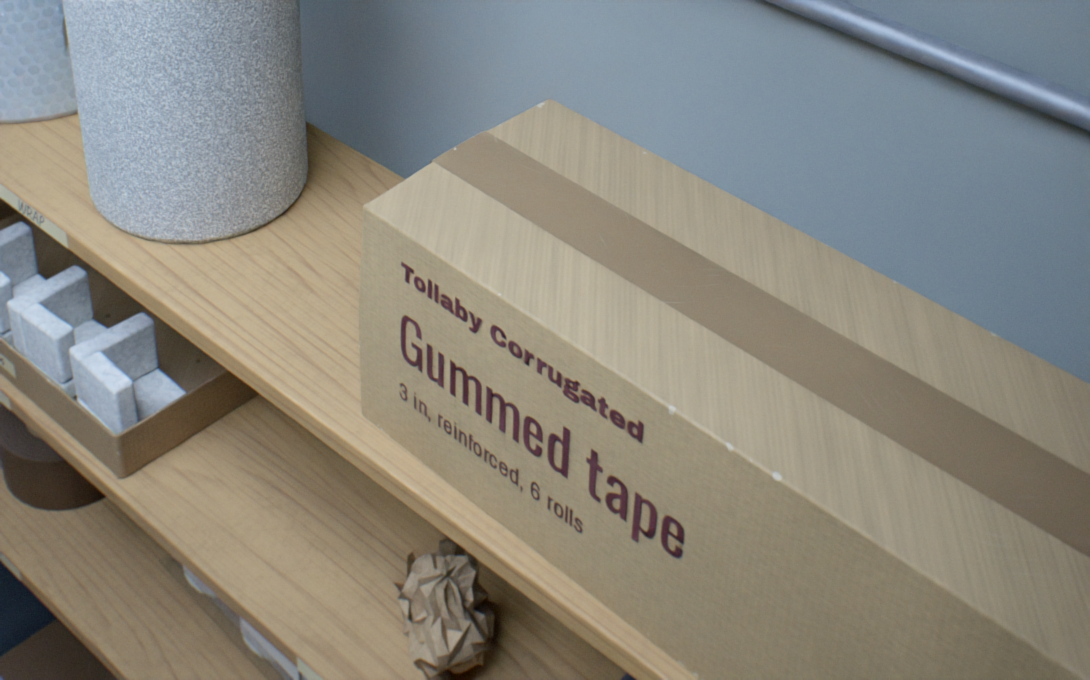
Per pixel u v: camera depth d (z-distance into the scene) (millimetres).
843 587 699
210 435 1313
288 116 1126
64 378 1325
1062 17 831
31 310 1329
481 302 829
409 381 913
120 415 1260
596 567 838
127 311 1449
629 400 764
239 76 1067
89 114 1094
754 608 750
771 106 998
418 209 885
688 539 769
